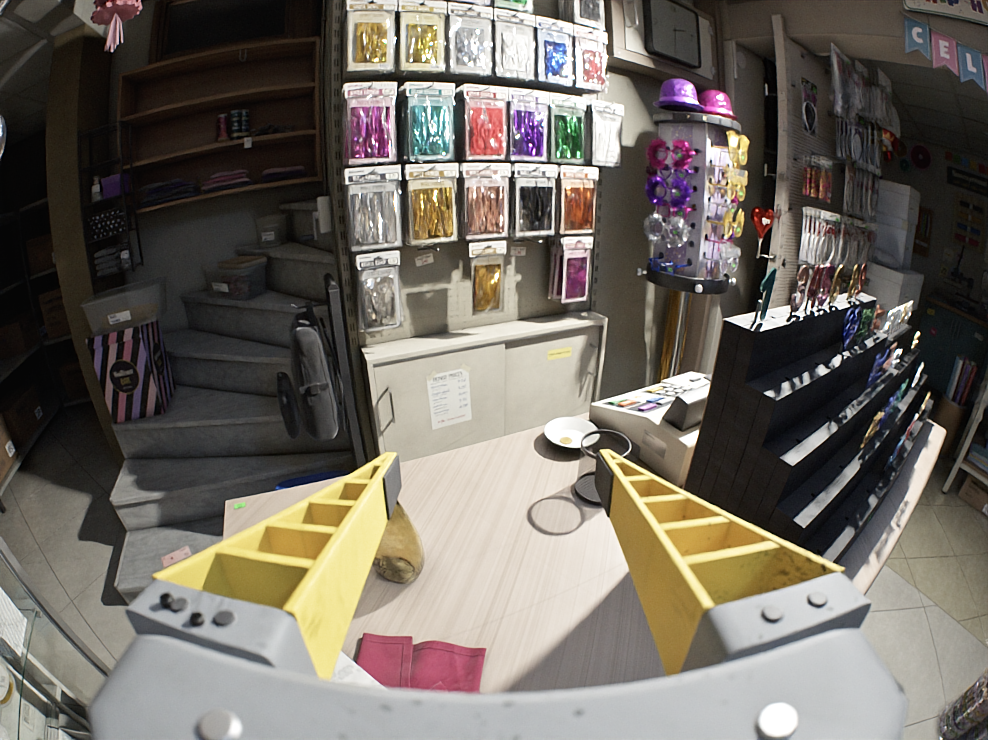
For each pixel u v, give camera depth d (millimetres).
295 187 2085
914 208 1480
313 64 1762
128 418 1532
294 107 1898
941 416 1805
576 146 1326
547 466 774
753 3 1196
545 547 596
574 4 1110
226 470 1594
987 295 2070
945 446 1771
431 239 1266
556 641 449
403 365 1386
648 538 98
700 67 1420
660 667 397
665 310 2088
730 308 2020
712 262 1460
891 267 1571
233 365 1764
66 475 1833
